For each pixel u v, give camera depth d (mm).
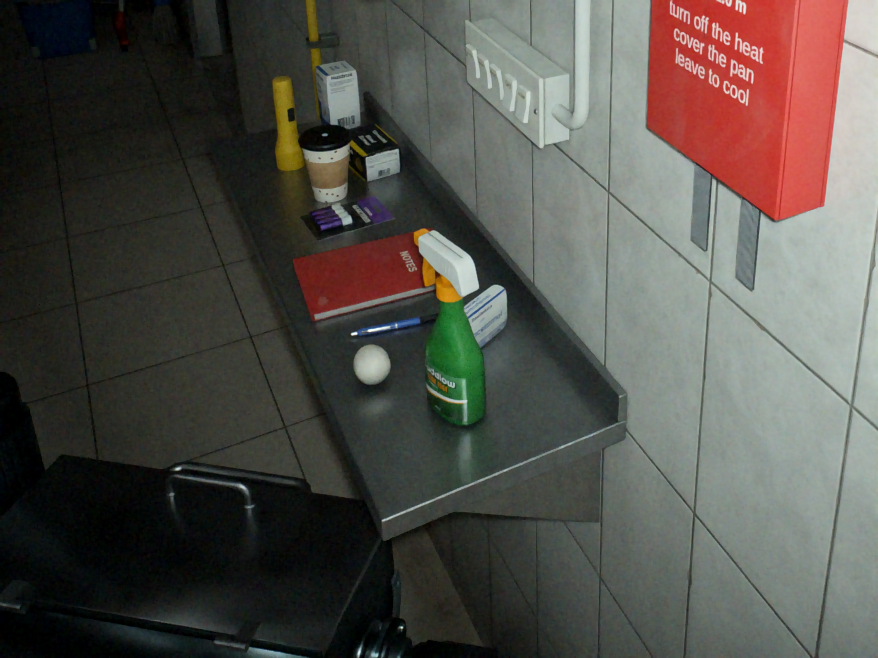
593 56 1086
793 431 879
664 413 1089
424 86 1630
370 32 1859
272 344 2689
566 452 1135
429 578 2021
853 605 846
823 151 760
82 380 2532
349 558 1308
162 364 2599
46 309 2797
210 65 4481
